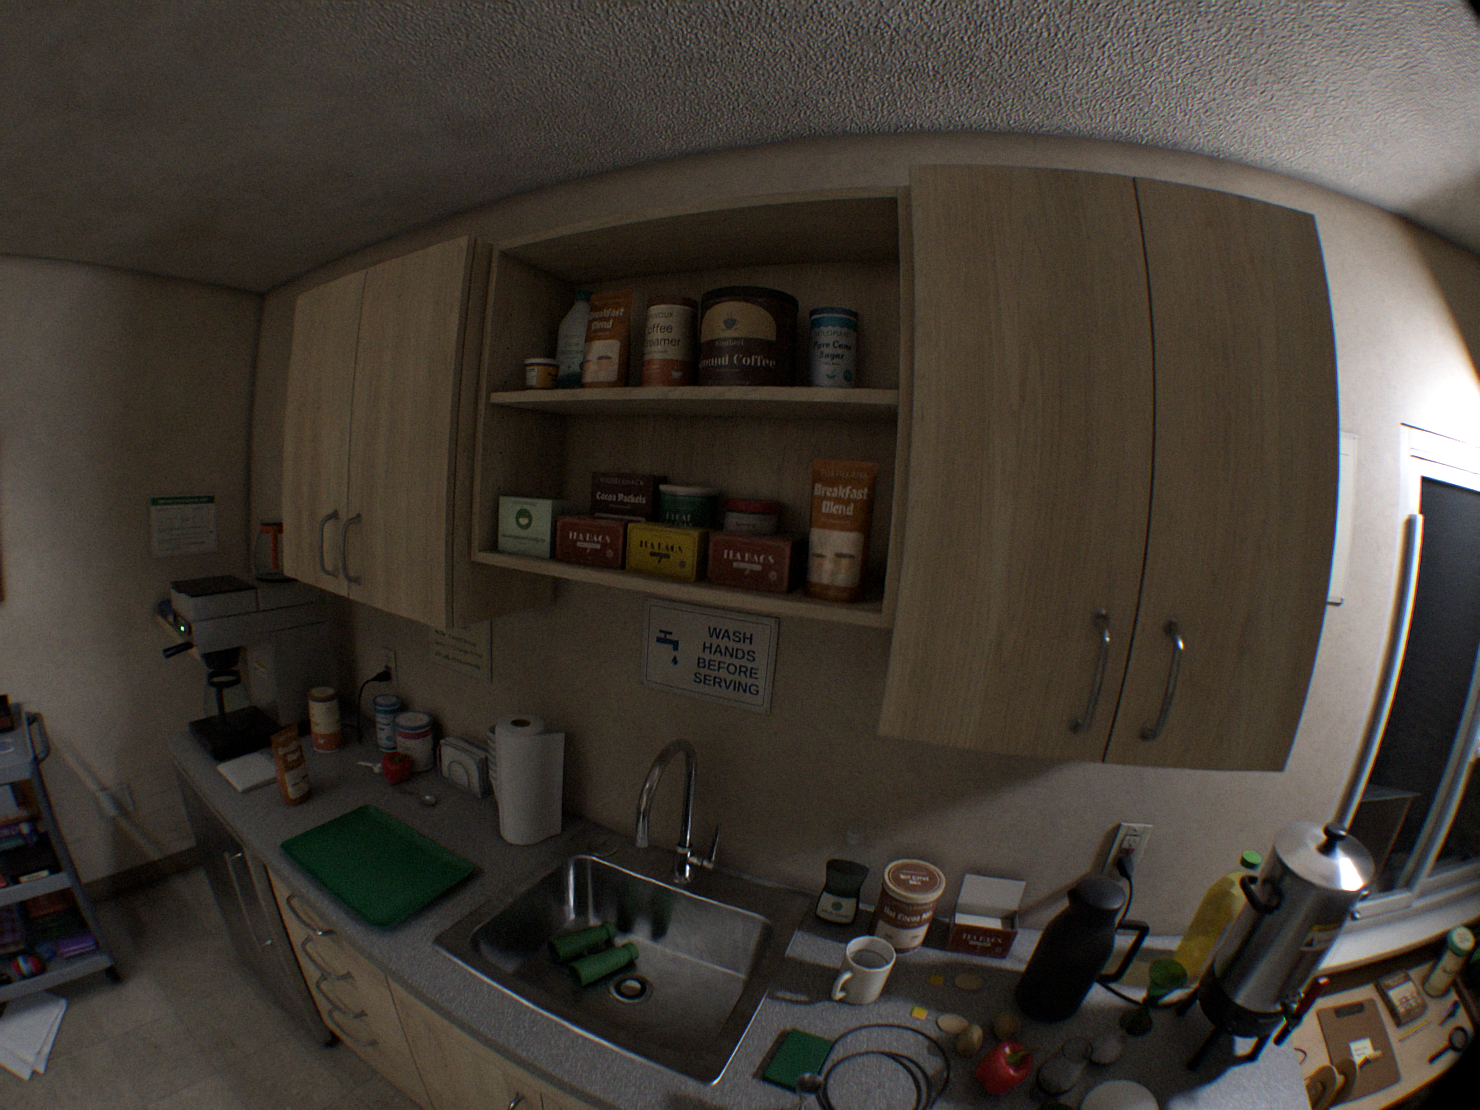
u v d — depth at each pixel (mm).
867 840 967
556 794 1170
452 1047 735
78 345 1240
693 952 1001
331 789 1208
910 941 800
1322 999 337
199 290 1641
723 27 647
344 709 1670
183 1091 662
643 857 1126
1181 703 475
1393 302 407
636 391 857
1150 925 687
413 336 982
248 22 495
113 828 1348
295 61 627
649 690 1164
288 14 509
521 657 1316
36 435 1143
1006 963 733
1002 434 571
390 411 1018
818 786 1009
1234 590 443
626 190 1128
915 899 791
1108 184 477
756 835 1070
